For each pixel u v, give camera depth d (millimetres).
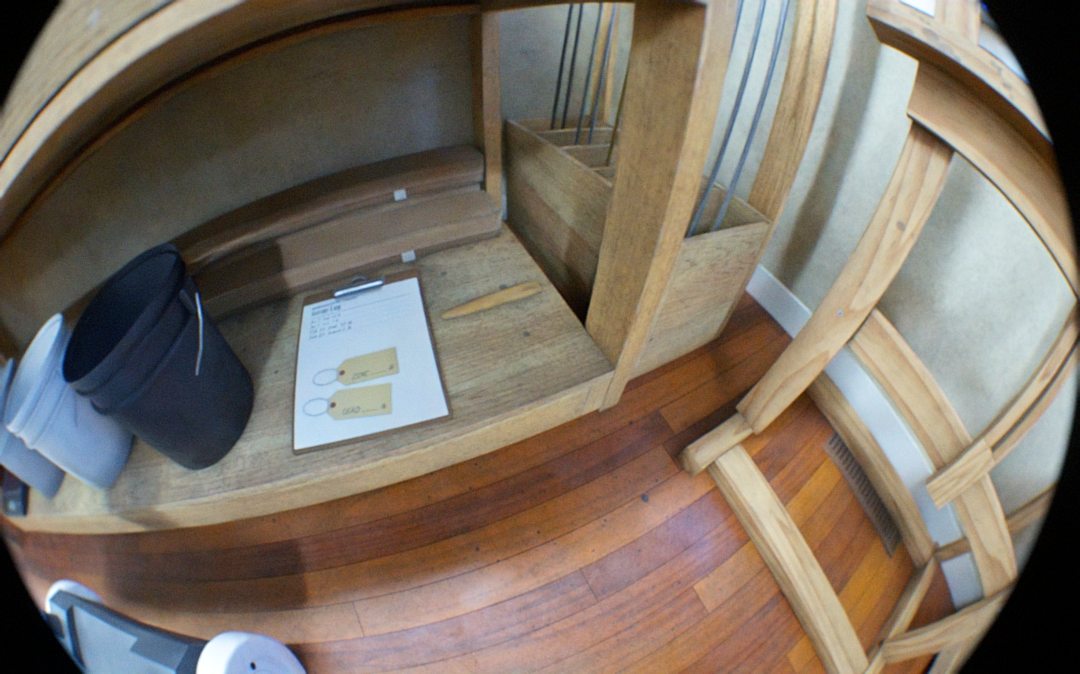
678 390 598
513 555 411
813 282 603
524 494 475
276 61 450
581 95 793
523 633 332
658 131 268
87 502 206
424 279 607
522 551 416
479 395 450
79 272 393
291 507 404
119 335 278
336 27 410
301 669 235
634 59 252
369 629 317
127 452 304
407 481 481
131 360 196
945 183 232
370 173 645
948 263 270
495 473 497
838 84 364
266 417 405
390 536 419
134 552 265
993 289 173
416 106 667
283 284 546
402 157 700
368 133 664
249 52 358
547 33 639
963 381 254
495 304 556
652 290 377
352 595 349
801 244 608
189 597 261
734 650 274
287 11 228
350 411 419
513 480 490
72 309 375
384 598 353
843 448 472
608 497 469
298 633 287
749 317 729
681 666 275
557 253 731
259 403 419
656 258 339
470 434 437
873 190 394
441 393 446
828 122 430
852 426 468
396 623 329
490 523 443
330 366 468
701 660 275
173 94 316
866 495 394
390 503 455
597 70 714
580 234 618
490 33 525
